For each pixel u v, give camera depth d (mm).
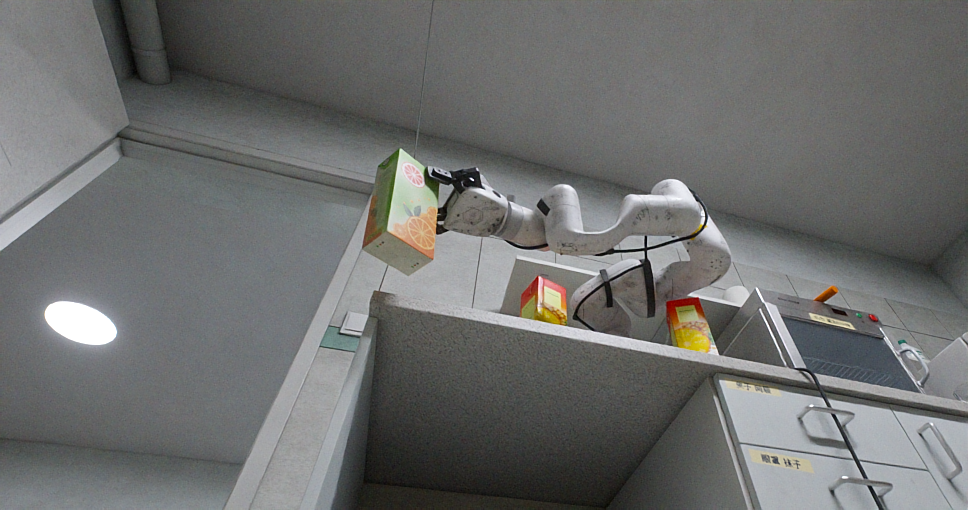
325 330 1448
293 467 1156
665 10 2143
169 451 4529
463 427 1036
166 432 4335
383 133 2349
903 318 2554
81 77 1574
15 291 3247
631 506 1160
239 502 1067
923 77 2374
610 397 987
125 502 4228
